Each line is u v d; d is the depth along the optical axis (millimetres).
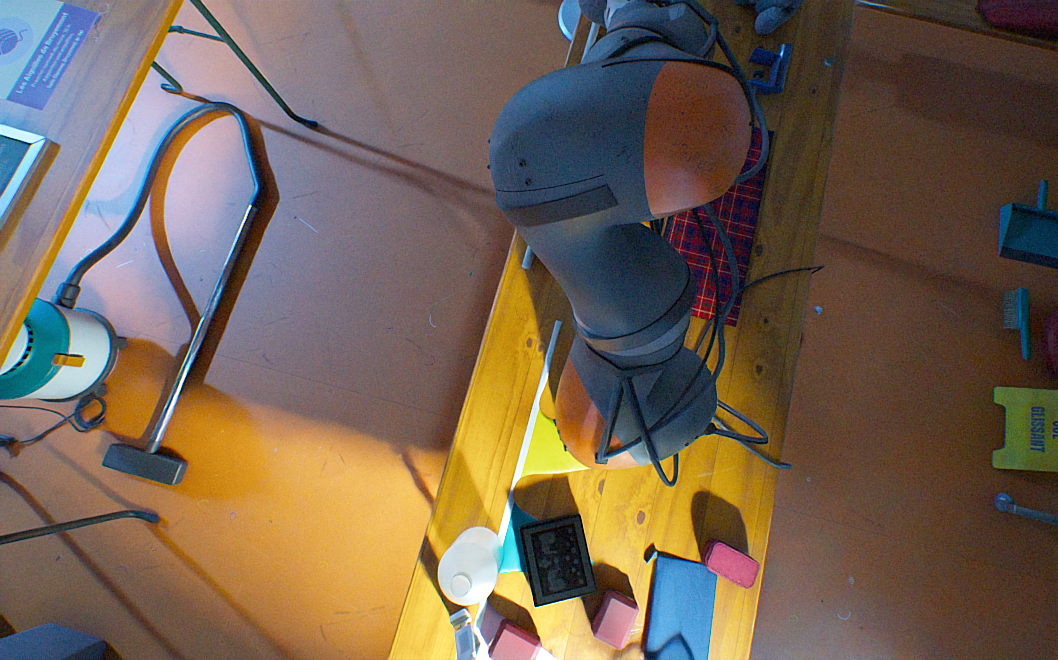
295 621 1689
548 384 1108
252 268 1943
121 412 1825
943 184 2050
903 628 1706
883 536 1767
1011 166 2071
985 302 1948
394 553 1737
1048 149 2089
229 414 1828
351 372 1864
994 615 1718
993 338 1919
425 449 1810
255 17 2177
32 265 1151
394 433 1820
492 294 1932
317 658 1667
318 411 1834
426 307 1919
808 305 1938
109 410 1826
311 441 1811
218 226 1977
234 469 1788
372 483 1784
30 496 1762
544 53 2156
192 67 2123
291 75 2120
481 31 2175
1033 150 2087
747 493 1065
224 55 2136
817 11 1318
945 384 1880
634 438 655
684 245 1174
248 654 1667
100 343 1723
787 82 1273
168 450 1799
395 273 1945
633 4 770
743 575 989
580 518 1020
